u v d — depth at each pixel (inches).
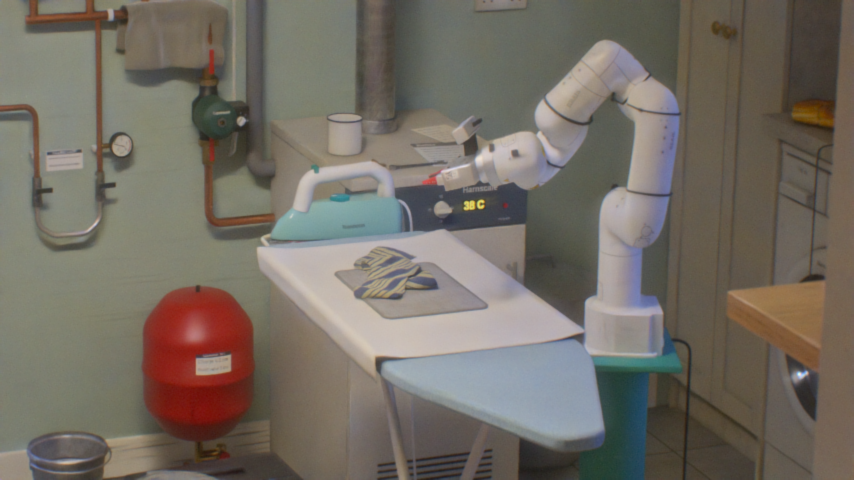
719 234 230.10
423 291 165.22
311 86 222.92
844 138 63.74
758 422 222.84
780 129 211.95
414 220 202.93
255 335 226.95
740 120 224.84
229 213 222.98
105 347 221.69
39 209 214.30
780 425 219.42
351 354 155.56
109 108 216.27
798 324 72.22
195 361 212.98
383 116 216.51
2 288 216.68
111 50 215.03
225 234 223.35
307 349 215.42
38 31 212.16
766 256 221.24
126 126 217.27
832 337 65.08
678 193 237.72
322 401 212.20
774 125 212.94
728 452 232.45
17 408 219.98
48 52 212.95
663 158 155.08
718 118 228.43
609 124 235.38
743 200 225.39
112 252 219.70
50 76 213.55
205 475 194.68
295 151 214.69
